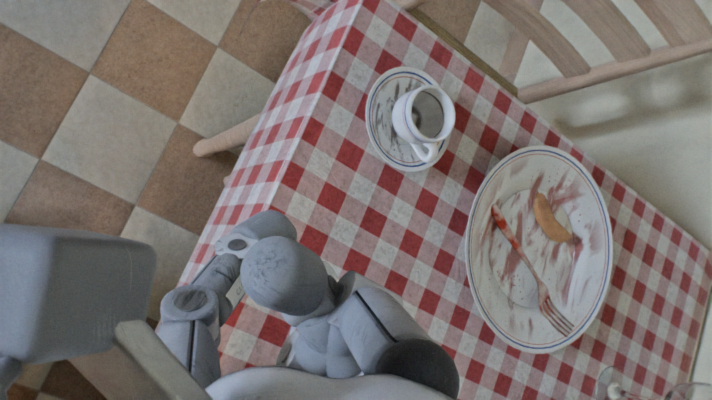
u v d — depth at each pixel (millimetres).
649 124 1271
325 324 187
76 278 87
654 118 1268
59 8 1228
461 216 738
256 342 603
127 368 100
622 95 1371
